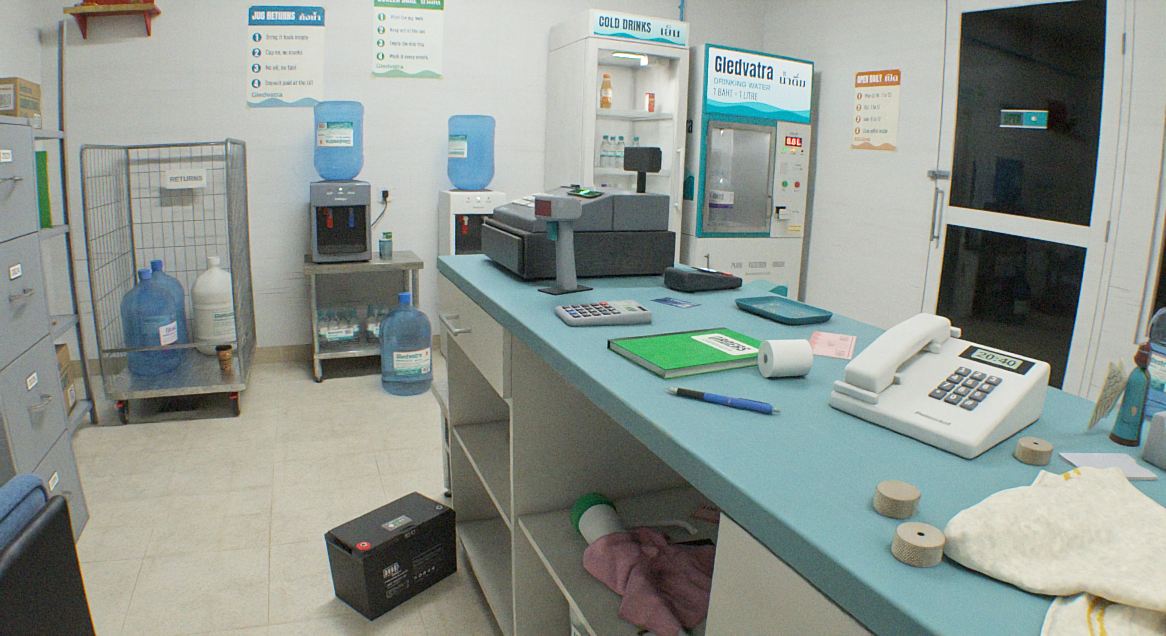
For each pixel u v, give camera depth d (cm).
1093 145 245.1
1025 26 267.0
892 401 71.0
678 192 372.1
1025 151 277.4
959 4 298.2
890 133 353.0
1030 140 274.1
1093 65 239.2
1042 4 256.6
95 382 312.8
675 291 141.1
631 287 143.5
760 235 401.9
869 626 42.3
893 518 51.0
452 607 171.0
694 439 66.4
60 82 227.5
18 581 41.0
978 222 305.8
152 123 308.5
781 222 406.3
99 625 142.1
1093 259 250.2
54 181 292.1
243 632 150.6
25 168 154.6
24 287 154.3
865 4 357.1
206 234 334.3
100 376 322.3
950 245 324.0
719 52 362.1
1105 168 240.6
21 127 150.3
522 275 145.9
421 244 386.5
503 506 145.7
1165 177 217.7
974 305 312.7
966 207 312.4
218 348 292.9
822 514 51.9
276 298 358.4
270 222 347.8
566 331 105.8
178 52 305.5
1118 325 241.1
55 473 165.6
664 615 99.0
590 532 118.7
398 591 168.6
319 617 160.8
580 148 349.7
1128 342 237.1
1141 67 218.6
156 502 206.1
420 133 371.0
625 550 113.8
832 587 45.9
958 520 45.1
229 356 296.7
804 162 403.5
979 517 45.4
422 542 173.7
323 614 162.2
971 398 67.5
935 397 69.4
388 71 354.8
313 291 326.3
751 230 396.9
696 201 381.2
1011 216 287.8
